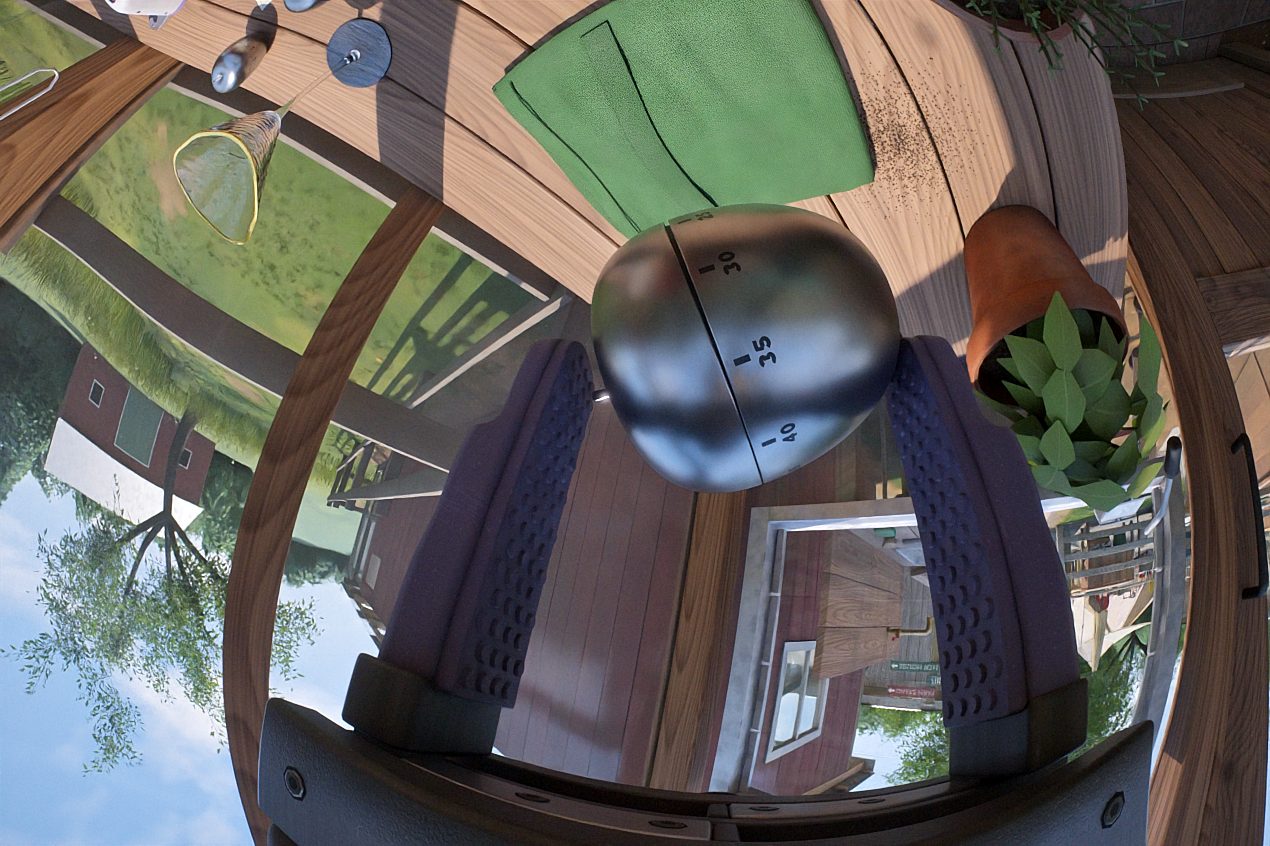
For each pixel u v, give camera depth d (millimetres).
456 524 59
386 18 166
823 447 74
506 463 67
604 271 75
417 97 247
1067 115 136
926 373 67
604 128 261
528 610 66
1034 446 198
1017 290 216
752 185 292
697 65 205
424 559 56
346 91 225
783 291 60
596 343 73
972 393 63
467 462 67
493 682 53
